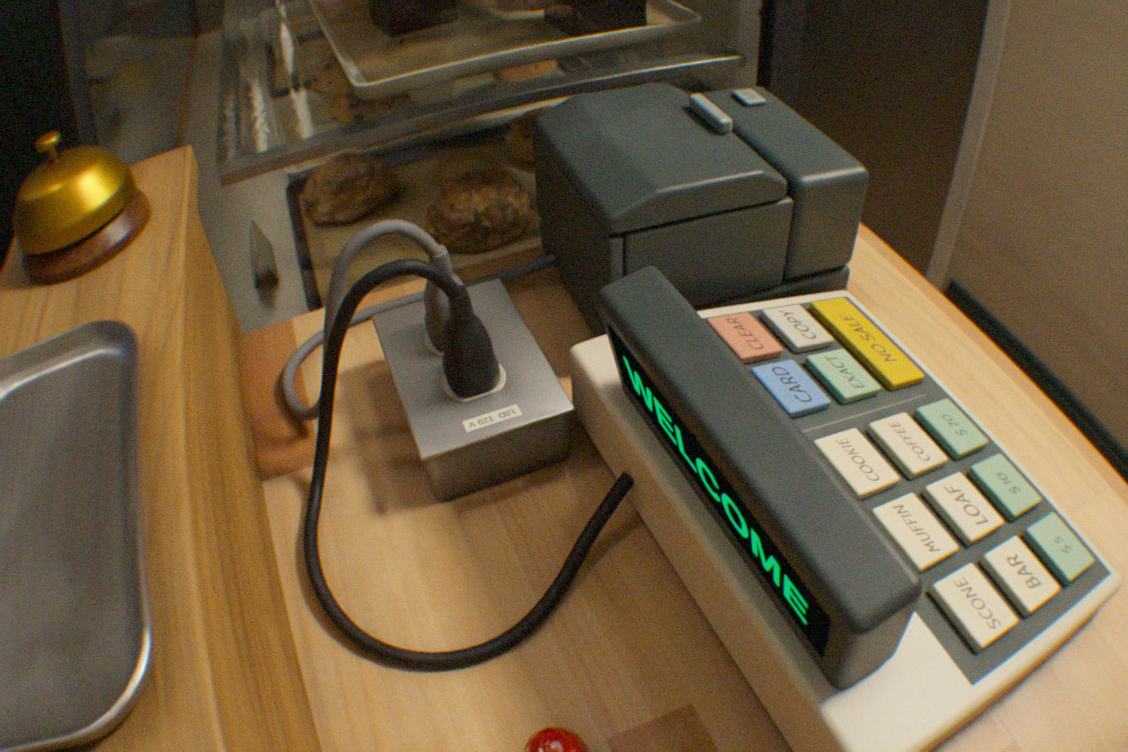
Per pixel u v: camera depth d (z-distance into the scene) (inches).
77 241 12.53
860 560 9.10
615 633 13.93
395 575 14.96
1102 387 54.68
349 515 16.05
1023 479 14.11
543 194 20.38
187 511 8.76
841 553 9.23
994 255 63.62
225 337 17.38
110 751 6.33
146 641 6.81
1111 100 44.94
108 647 7.15
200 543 8.70
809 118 87.95
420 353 17.11
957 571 11.95
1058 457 16.21
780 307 17.55
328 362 14.84
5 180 84.20
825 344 16.87
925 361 18.80
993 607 11.36
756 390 11.20
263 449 17.44
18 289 12.58
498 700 12.99
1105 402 54.68
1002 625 11.07
